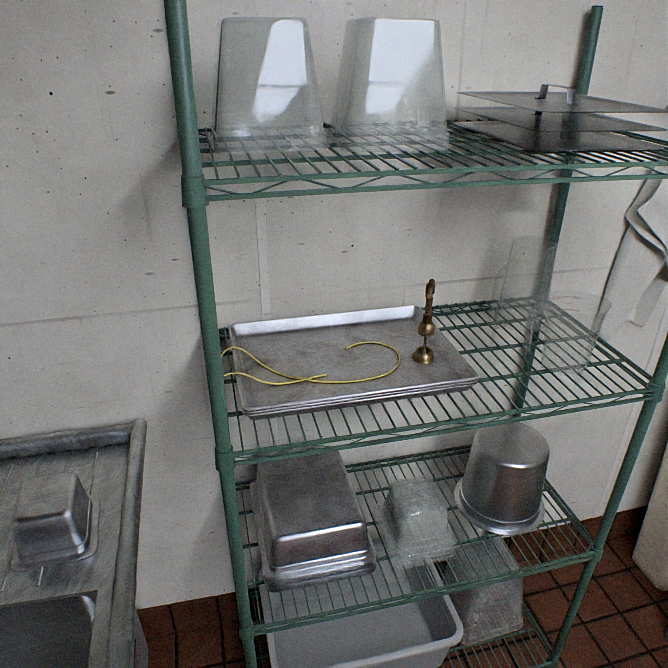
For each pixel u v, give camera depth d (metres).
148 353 1.310
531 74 1.199
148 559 1.635
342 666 1.381
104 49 0.992
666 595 1.932
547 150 0.853
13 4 0.925
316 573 1.243
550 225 1.399
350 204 1.249
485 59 1.161
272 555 1.203
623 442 1.891
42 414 1.322
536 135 1.004
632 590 1.954
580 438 1.827
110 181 1.106
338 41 1.079
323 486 1.319
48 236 1.129
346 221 1.267
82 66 0.997
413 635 1.637
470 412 1.648
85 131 1.051
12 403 1.289
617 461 1.935
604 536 1.297
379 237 1.305
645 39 1.217
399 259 1.346
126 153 1.088
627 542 2.147
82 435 1.315
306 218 1.241
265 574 1.215
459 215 1.326
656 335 1.678
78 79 1.006
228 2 1.003
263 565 1.236
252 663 1.213
